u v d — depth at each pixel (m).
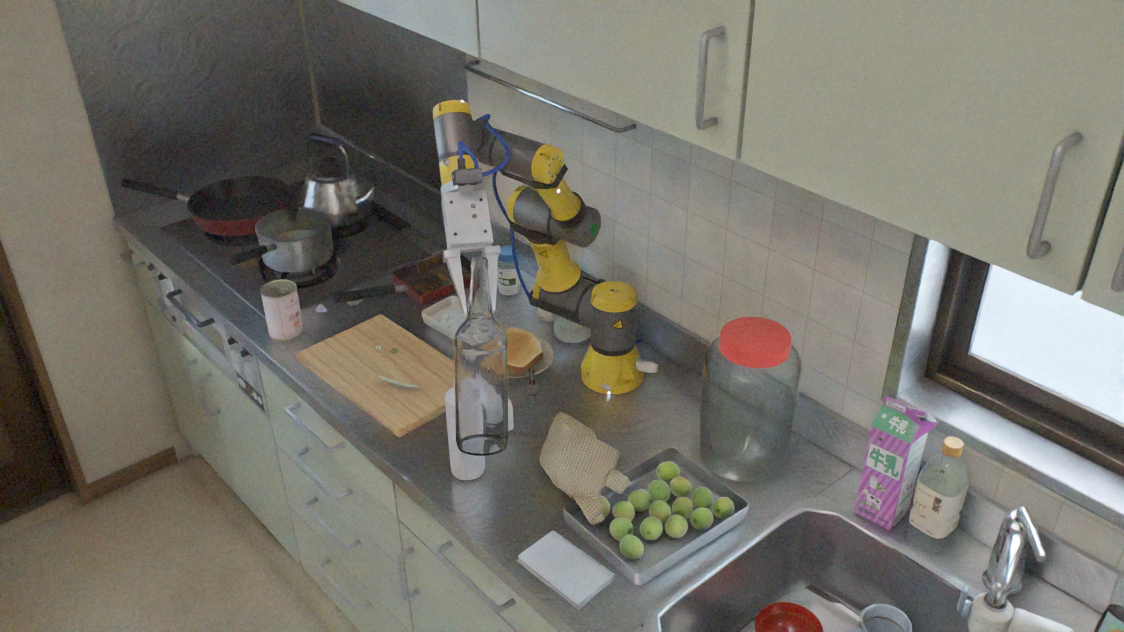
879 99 1.146
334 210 2.576
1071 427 1.648
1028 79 1.010
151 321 2.925
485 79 2.335
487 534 1.759
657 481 1.803
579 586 1.643
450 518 1.790
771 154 1.295
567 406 2.051
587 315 2.034
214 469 3.014
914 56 1.094
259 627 2.666
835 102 1.192
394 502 2.013
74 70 2.535
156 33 2.627
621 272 2.220
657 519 1.732
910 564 1.707
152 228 2.701
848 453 1.887
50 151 2.579
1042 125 1.016
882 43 1.117
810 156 1.249
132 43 2.598
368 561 2.265
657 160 2.001
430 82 2.514
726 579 1.716
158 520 2.997
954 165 1.106
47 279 2.709
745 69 1.279
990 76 1.038
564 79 1.548
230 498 3.071
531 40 1.572
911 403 1.742
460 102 1.672
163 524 2.983
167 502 3.060
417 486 1.859
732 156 1.346
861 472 1.878
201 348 2.633
